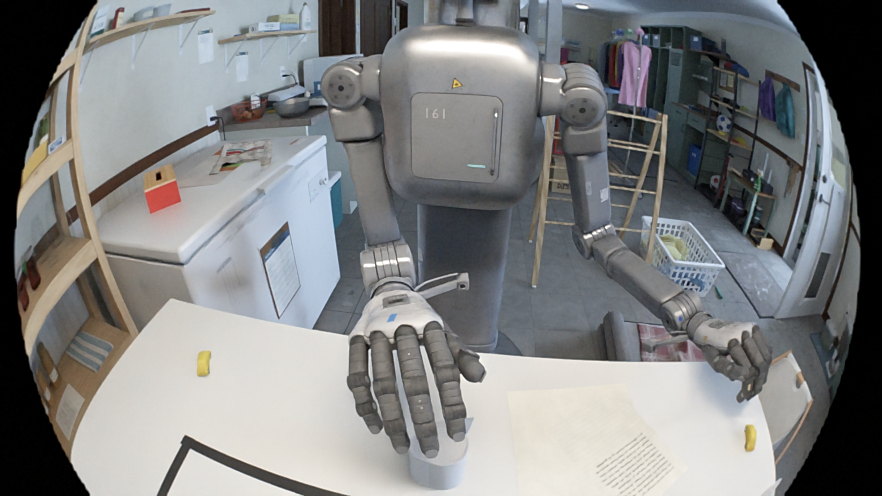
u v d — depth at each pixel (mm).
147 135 1325
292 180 1475
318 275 1839
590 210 941
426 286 1251
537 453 473
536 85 676
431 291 584
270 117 1960
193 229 922
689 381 559
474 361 375
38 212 654
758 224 2827
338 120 817
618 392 559
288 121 1848
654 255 2304
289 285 1512
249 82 2123
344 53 3936
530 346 1767
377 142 864
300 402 543
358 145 851
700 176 3774
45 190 690
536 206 2408
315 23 2863
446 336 443
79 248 738
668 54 4606
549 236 2698
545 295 2109
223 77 1835
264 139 1697
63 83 604
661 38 4494
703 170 3703
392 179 840
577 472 440
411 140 763
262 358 616
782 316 1755
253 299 1241
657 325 1715
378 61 740
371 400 377
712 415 482
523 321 1923
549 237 2686
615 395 553
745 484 333
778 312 1741
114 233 909
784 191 2441
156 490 341
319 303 1870
